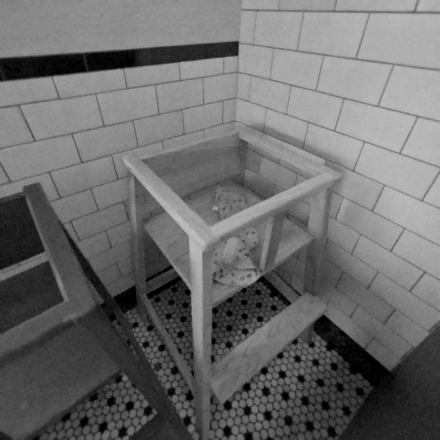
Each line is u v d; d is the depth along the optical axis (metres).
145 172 0.546
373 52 0.517
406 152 0.536
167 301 1.112
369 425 0.513
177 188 0.706
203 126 0.847
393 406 0.450
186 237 0.667
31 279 0.561
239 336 0.996
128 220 0.848
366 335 0.808
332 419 0.799
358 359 0.876
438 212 0.531
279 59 0.689
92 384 0.407
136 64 0.630
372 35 0.508
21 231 0.509
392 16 0.474
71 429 0.776
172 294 1.140
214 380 0.612
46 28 0.501
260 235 0.675
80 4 0.514
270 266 0.587
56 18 0.503
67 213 0.707
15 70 0.503
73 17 0.517
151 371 0.714
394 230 0.616
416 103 0.493
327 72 0.602
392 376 0.679
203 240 0.390
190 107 0.784
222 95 0.832
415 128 0.509
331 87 0.608
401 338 0.712
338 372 0.901
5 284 0.551
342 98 0.599
